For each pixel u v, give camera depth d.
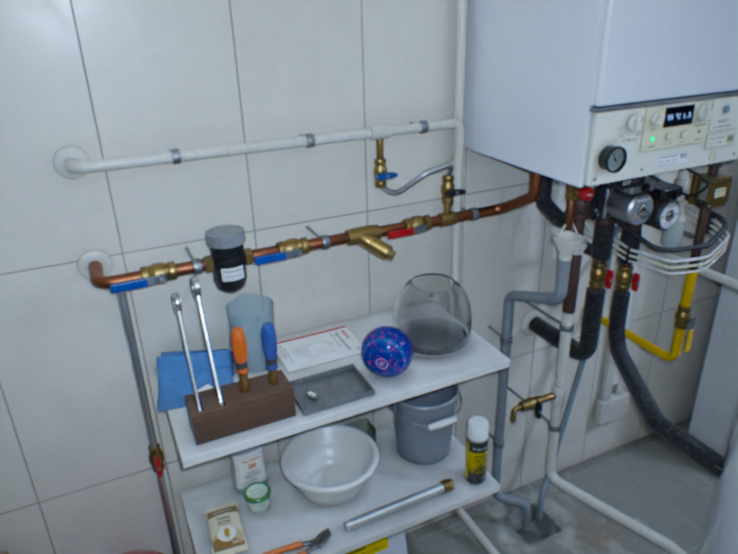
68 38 1.197
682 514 2.224
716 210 2.269
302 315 1.658
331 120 1.493
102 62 1.237
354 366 1.476
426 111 1.597
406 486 1.687
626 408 2.410
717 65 1.320
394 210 1.664
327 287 1.660
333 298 1.681
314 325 1.686
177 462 1.655
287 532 1.551
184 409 1.362
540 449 2.331
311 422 1.319
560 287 1.606
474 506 2.279
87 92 1.245
